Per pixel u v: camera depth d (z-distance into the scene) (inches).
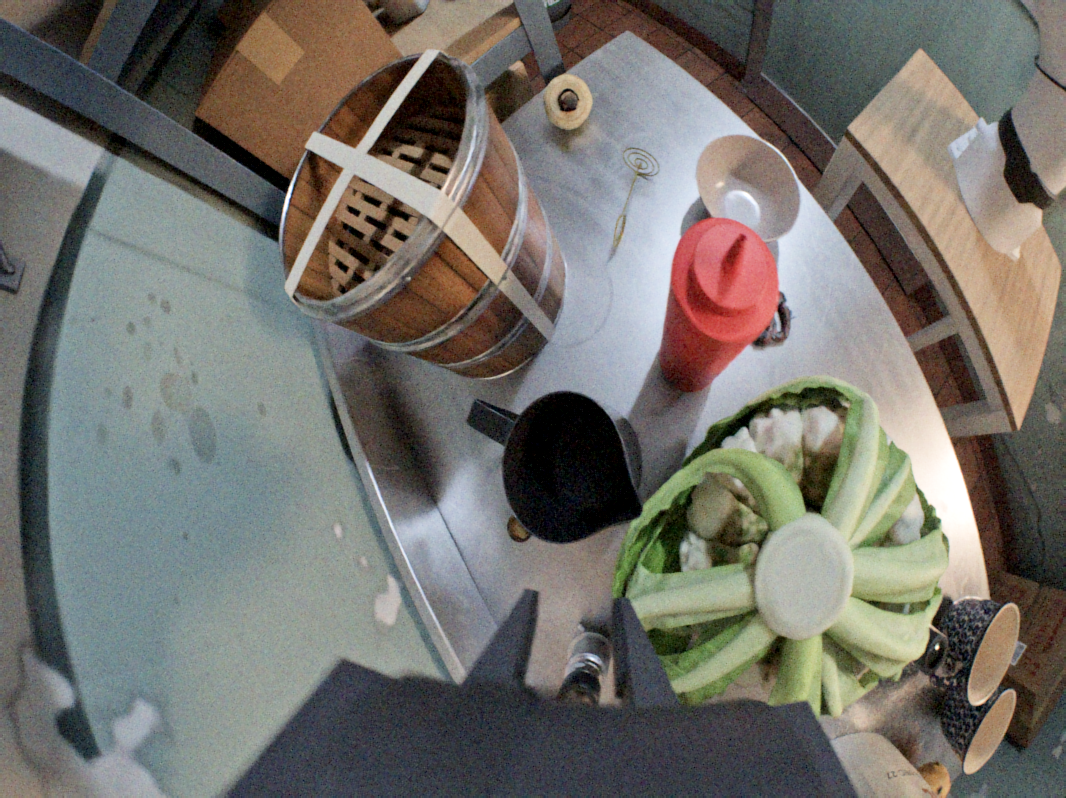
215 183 10.64
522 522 8.54
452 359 10.91
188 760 2.93
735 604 5.60
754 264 5.23
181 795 2.31
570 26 56.16
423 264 6.56
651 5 47.63
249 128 12.14
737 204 11.13
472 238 7.03
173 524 5.52
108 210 5.74
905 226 10.76
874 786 4.17
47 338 3.22
